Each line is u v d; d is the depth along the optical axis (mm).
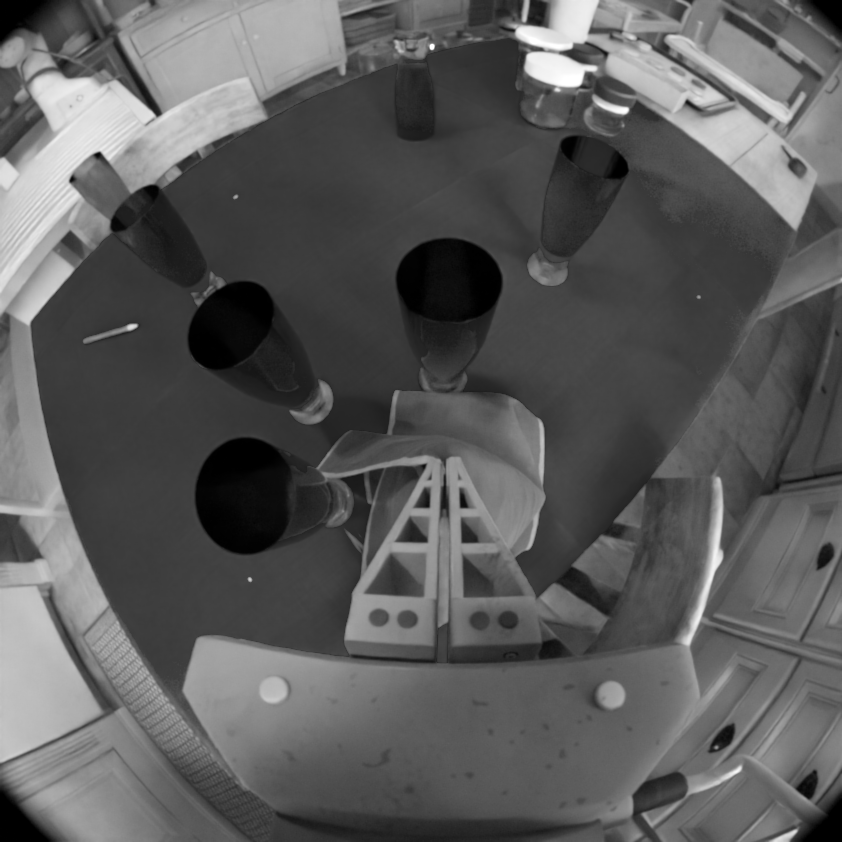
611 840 233
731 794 299
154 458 302
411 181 378
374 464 191
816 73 1070
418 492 116
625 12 619
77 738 531
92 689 784
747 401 1072
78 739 530
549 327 326
